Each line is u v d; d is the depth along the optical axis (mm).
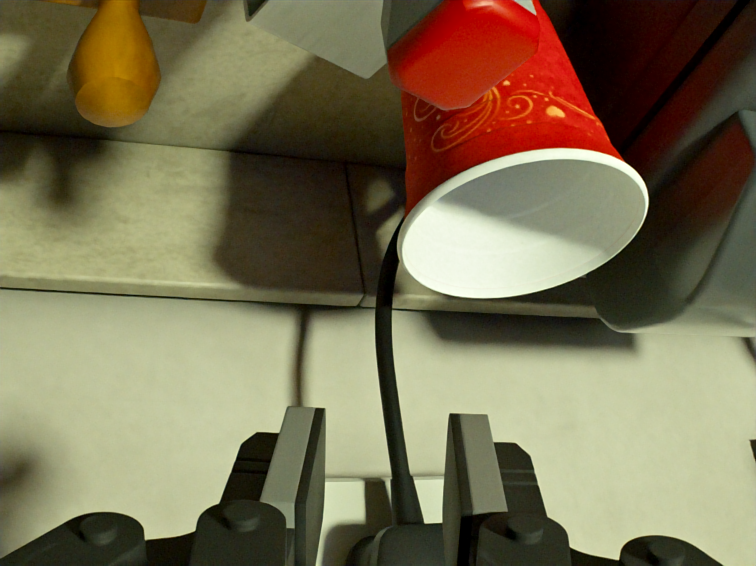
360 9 223
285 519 119
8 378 326
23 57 328
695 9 271
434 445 374
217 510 121
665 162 288
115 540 112
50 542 110
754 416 444
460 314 413
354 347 385
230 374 359
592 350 429
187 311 367
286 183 396
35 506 306
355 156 412
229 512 118
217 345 364
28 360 332
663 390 431
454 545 133
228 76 356
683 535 392
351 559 288
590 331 434
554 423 400
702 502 405
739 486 417
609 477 395
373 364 384
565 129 255
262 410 356
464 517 125
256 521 117
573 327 432
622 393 422
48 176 357
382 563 268
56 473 314
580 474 390
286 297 372
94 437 327
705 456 419
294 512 126
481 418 155
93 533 110
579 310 420
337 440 360
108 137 376
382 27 196
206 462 337
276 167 399
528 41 180
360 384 377
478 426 152
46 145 364
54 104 353
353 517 303
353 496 307
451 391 390
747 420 441
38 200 350
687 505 401
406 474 299
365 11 224
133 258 351
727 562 392
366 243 394
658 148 288
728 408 440
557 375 414
